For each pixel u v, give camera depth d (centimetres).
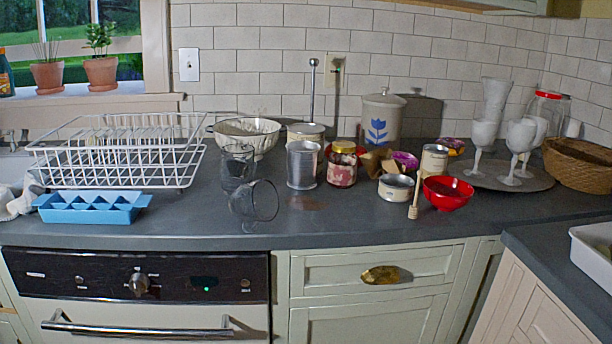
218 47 110.2
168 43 106.4
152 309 71.0
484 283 83.3
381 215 73.7
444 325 86.0
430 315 83.4
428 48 118.3
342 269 74.8
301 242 66.8
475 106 128.9
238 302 71.9
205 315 73.1
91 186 75.1
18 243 59.7
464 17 115.4
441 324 85.6
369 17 112.2
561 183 90.7
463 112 129.1
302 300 75.7
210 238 64.1
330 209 75.6
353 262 73.3
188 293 69.5
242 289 70.5
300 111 121.6
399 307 80.6
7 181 97.9
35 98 105.1
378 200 80.2
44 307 68.0
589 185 83.2
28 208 64.0
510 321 67.4
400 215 73.8
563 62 115.3
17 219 63.0
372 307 79.3
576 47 108.0
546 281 55.0
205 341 76.2
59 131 112.6
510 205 78.7
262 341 78.1
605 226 57.3
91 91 114.3
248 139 91.9
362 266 75.2
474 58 121.6
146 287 65.3
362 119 107.8
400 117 103.8
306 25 111.0
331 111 122.9
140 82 133.5
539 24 119.1
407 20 113.9
